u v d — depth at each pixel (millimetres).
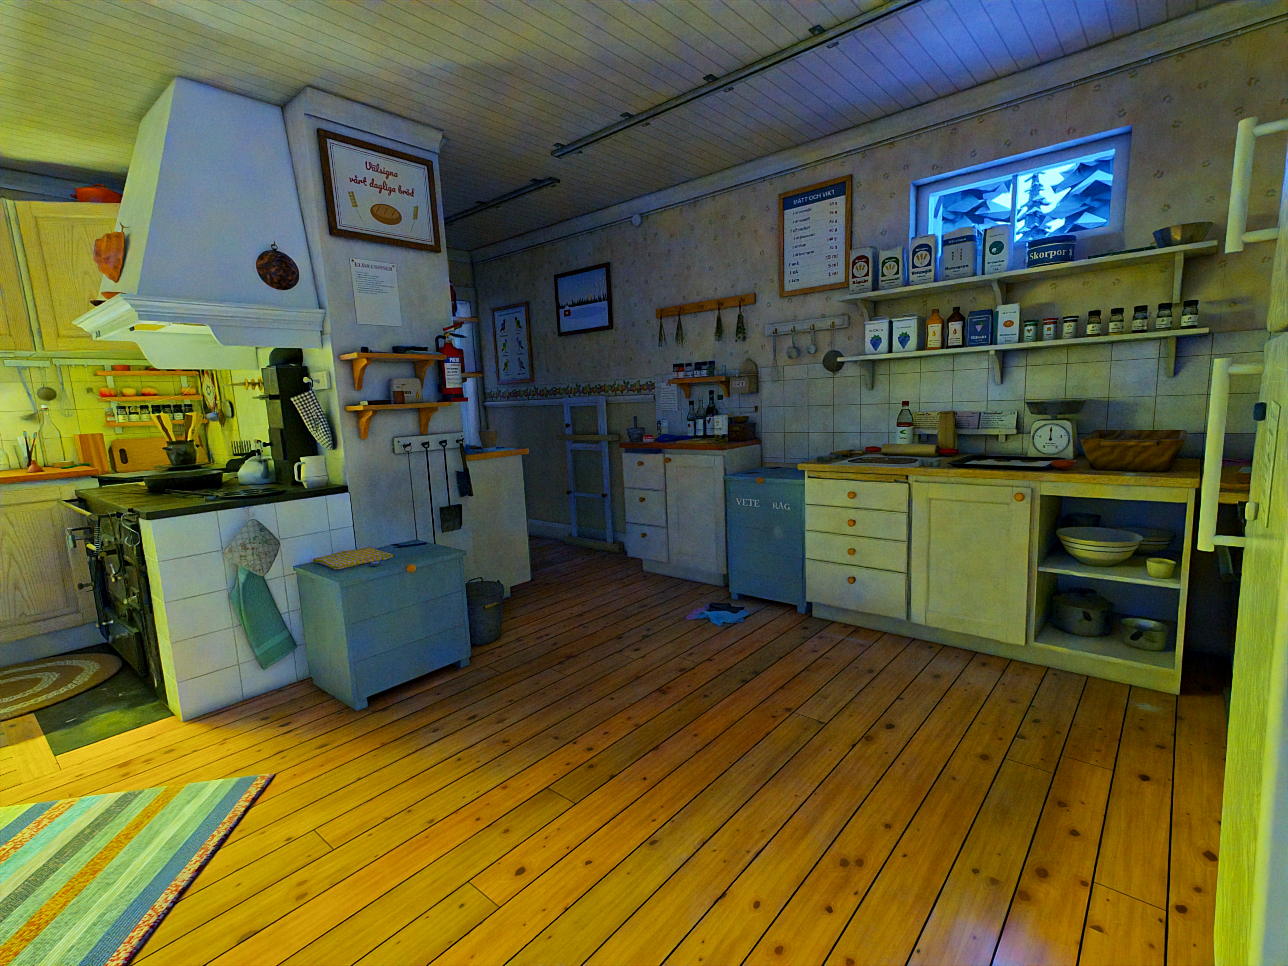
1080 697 2280
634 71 2513
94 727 2386
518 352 5158
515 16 2130
